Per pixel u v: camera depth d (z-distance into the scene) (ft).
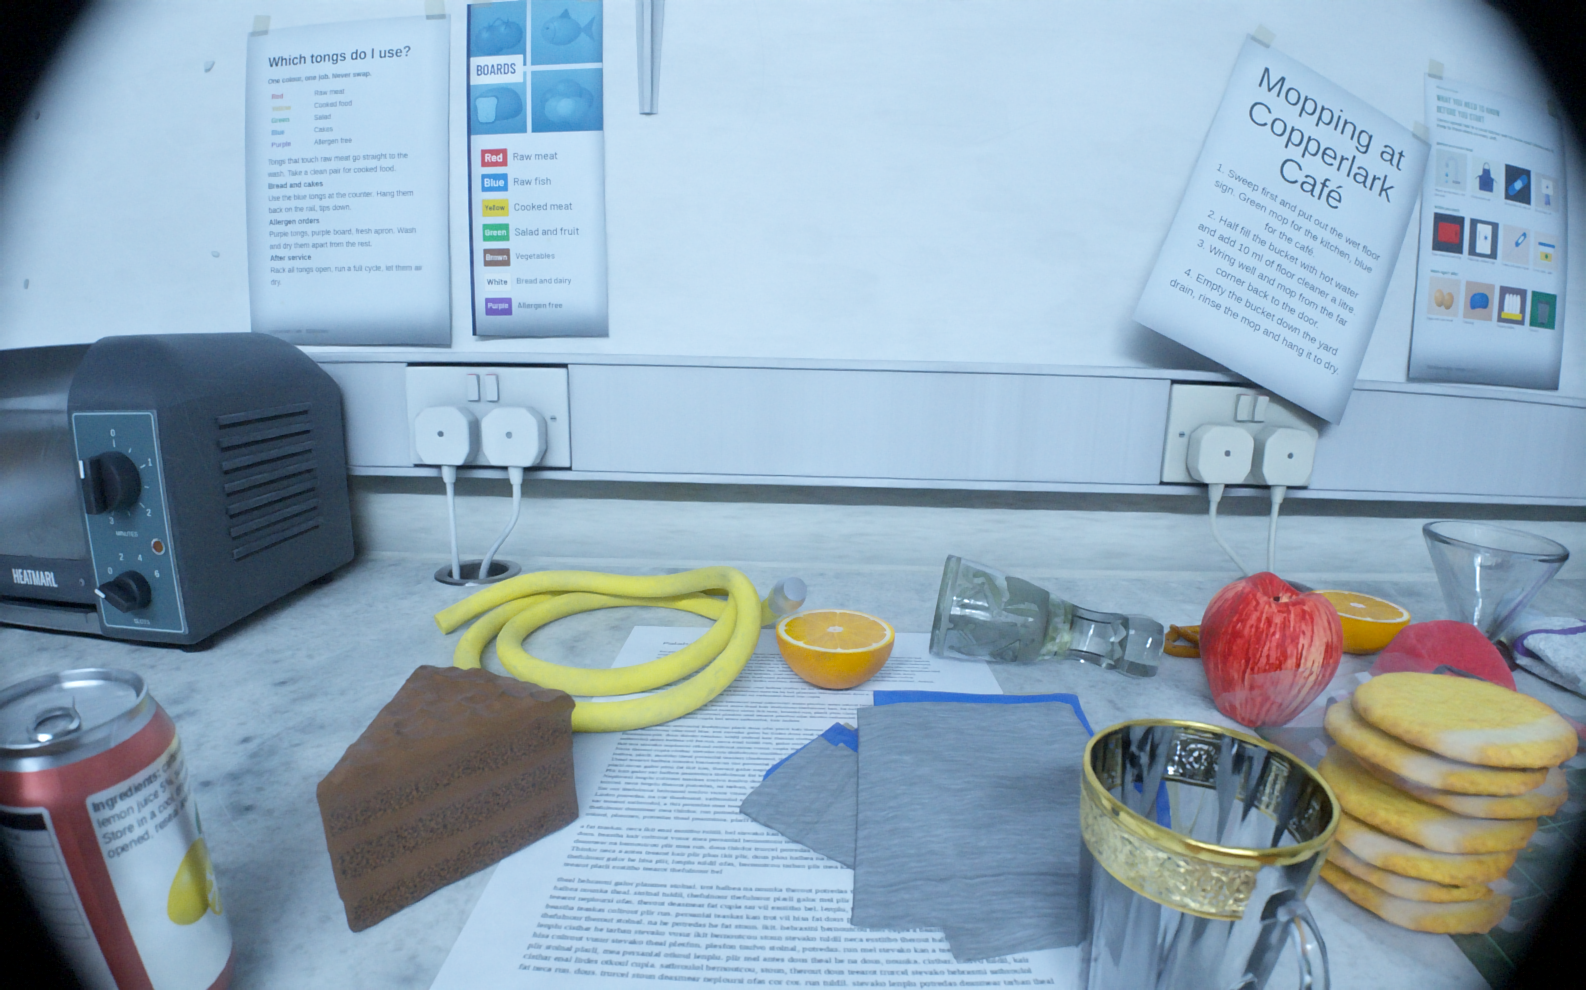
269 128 2.099
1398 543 2.313
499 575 2.191
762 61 2.068
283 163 2.121
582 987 0.793
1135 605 2.080
